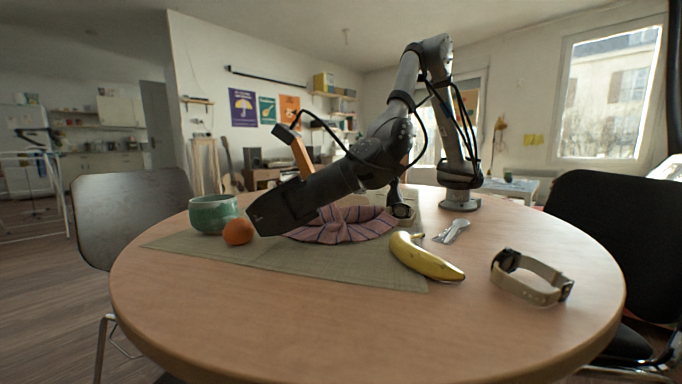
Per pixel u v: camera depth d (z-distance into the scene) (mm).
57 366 1013
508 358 210
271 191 403
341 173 384
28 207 3891
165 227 576
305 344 229
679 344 524
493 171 3746
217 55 3060
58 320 1288
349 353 218
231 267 378
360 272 354
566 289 282
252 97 3451
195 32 2860
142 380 945
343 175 383
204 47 2945
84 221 758
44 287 1602
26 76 4678
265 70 3553
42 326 1246
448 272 318
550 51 3109
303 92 4095
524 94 3353
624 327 597
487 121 3709
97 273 1770
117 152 5302
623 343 541
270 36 3357
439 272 320
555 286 307
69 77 5070
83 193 765
